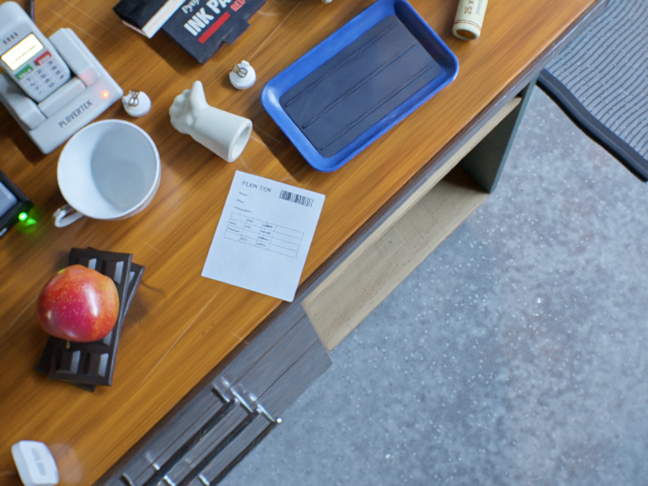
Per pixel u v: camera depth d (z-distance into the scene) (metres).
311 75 1.021
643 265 1.871
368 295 1.778
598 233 1.890
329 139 1.003
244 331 0.962
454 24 1.014
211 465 1.537
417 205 1.817
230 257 0.981
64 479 0.933
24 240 0.994
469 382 1.829
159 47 1.042
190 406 0.967
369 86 1.016
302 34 1.039
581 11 1.034
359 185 0.995
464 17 1.007
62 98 0.997
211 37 1.023
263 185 0.998
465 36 1.024
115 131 0.977
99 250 0.979
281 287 0.971
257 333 0.962
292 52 1.034
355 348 1.853
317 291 1.294
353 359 1.848
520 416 1.810
